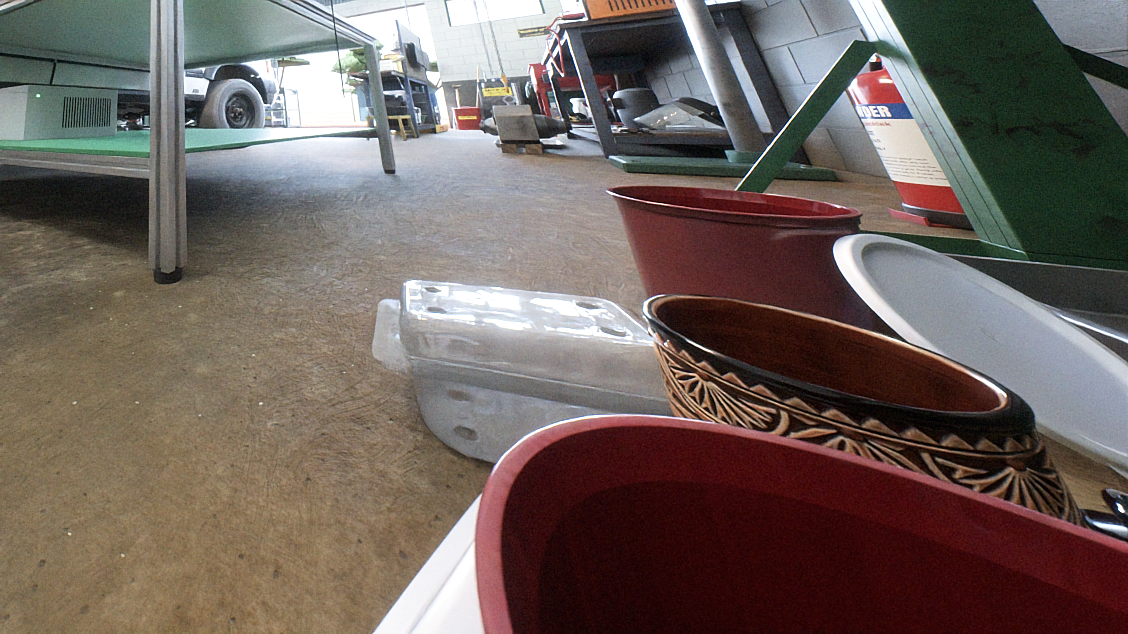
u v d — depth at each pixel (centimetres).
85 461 25.7
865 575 9.8
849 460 10.5
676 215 38.8
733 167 126.7
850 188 105.8
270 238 72.8
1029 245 46.0
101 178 156.1
